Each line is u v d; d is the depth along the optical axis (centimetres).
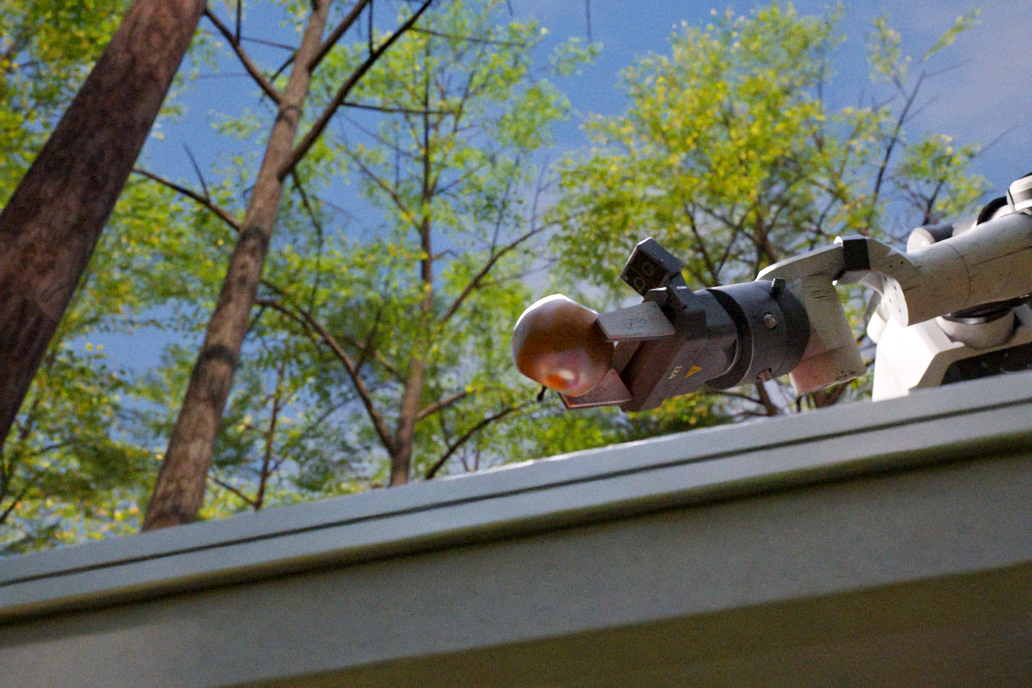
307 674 31.3
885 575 28.7
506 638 30.4
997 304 101.4
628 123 1852.8
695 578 30.2
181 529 35.7
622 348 70.2
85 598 34.8
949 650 44.6
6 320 313.4
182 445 740.9
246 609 33.7
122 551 35.7
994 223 74.6
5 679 34.2
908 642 43.4
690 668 44.4
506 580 31.9
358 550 33.2
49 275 337.8
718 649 31.5
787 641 31.3
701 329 64.3
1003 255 72.6
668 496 31.6
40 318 326.2
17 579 36.0
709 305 67.9
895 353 112.2
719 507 31.8
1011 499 29.4
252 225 940.9
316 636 32.2
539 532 33.0
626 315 63.5
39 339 323.5
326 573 33.9
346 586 33.3
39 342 323.3
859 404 32.0
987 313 105.1
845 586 28.8
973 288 73.7
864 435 31.2
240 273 889.4
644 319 63.8
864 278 79.4
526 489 33.1
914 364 108.8
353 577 33.5
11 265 329.1
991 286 73.6
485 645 30.4
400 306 1690.8
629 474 32.5
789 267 76.4
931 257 74.6
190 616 34.1
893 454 30.5
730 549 30.6
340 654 31.5
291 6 1492.0
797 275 76.2
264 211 962.8
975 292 73.9
